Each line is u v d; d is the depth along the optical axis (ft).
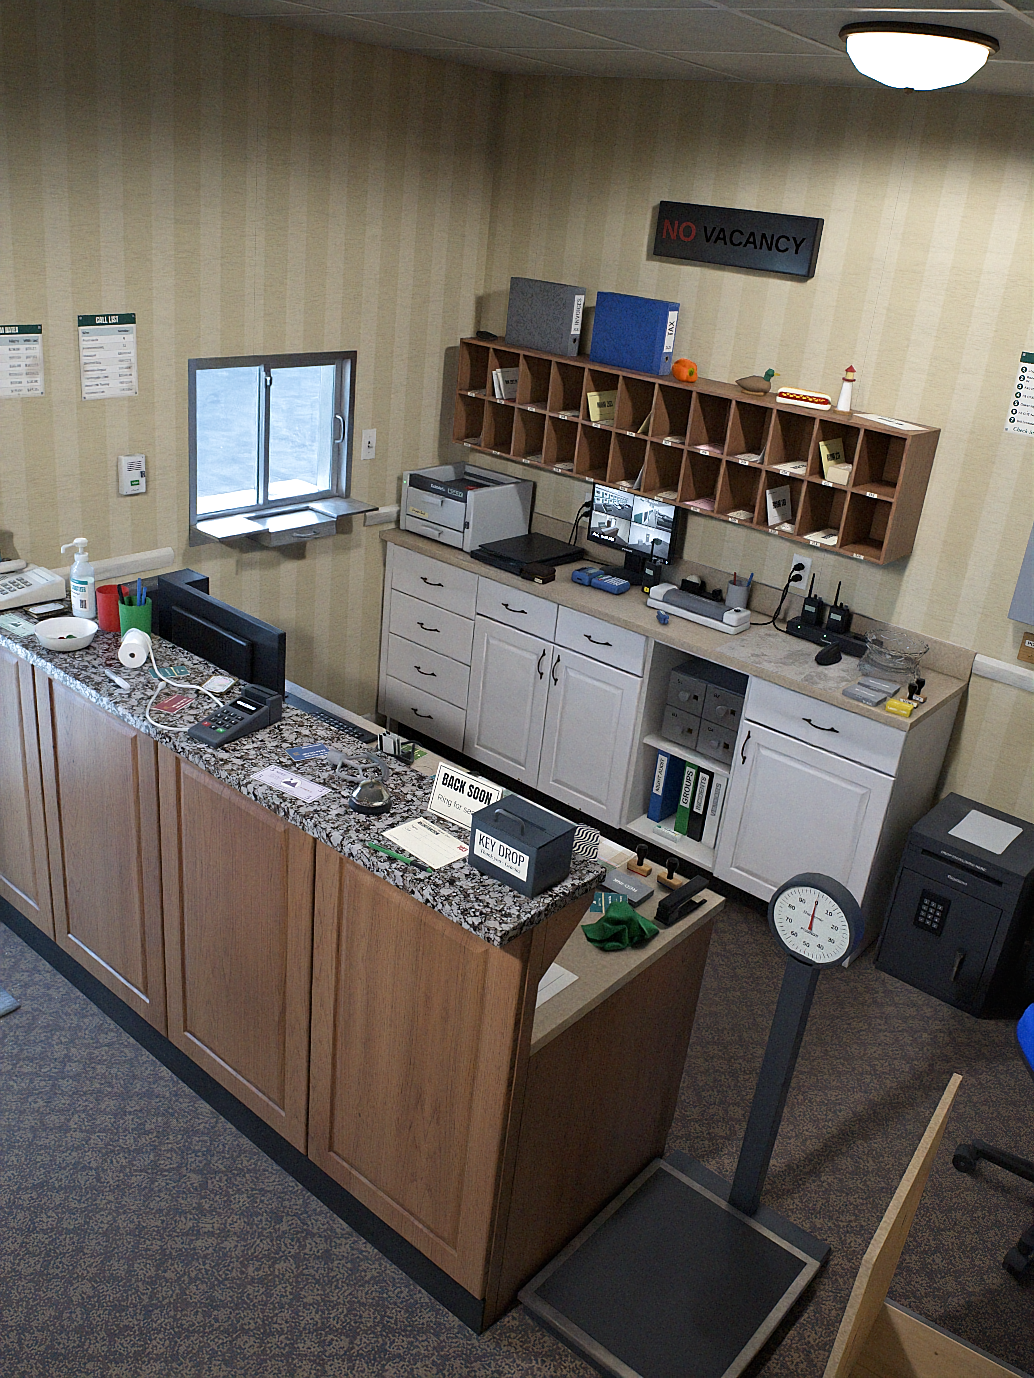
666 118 12.492
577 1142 7.861
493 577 13.639
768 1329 7.717
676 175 12.592
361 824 6.987
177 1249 8.062
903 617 12.192
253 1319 7.621
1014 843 11.327
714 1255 8.240
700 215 12.374
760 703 11.814
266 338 12.372
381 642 15.463
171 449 11.911
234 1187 8.623
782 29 8.273
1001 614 11.509
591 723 13.354
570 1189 8.051
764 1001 11.358
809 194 11.690
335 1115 8.098
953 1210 9.091
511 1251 7.617
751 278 12.336
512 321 13.920
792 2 7.260
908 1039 11.021
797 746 11.657
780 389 11.826
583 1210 8.385
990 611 11.574
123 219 10.647
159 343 11.386
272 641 8.880
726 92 11.976
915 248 11.149
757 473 12.855
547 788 14.065
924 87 7.956
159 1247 8.060
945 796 12.383
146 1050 9.862
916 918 11.553
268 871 7.836
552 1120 7.414
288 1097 8.434
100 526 11.559
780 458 12.136
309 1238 8.273
